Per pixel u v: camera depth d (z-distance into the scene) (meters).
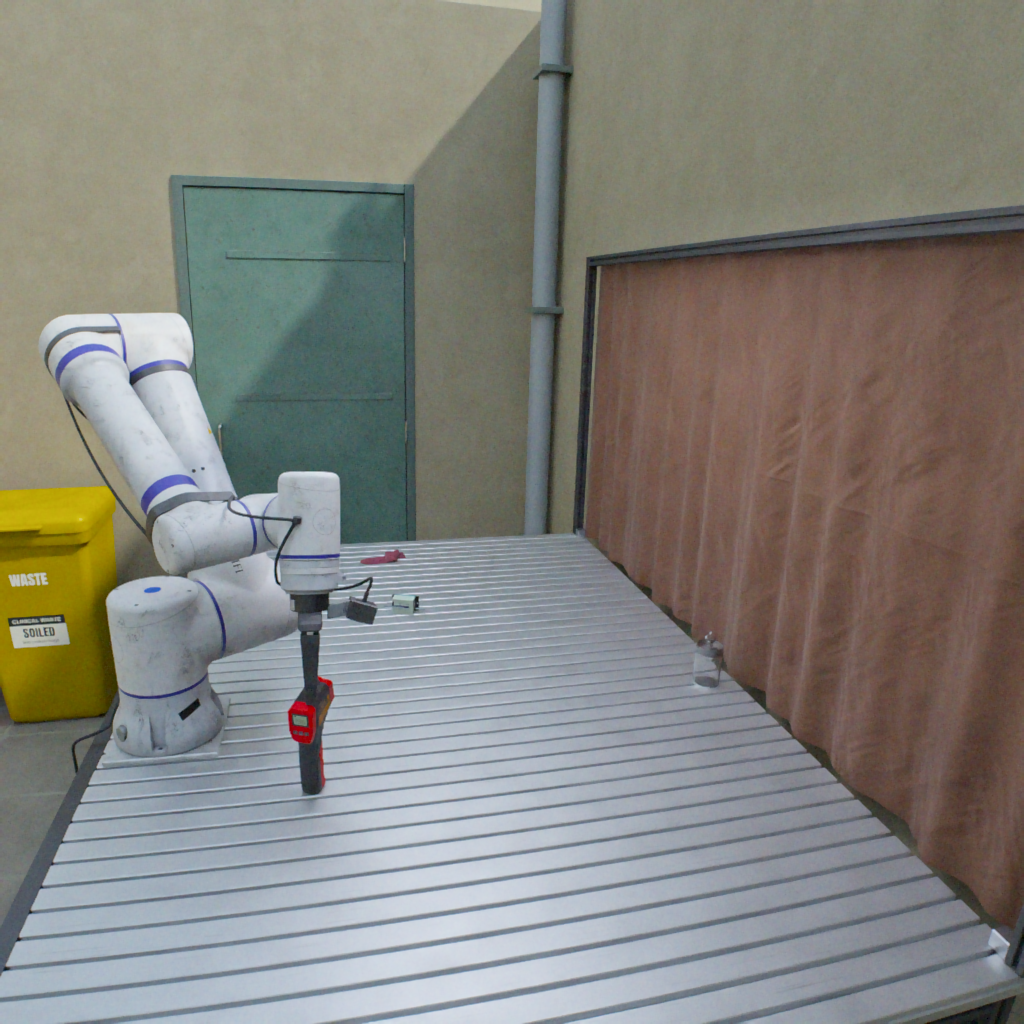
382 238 3.126
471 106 3.059
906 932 0.965
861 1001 0.864
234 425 3.200
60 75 2.686
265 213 2.993
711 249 1.608
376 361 3.264
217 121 2.859
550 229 2.889
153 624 1.244
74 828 1.119
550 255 2.918
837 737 1.323
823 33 1.339
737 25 1.623
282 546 1.167
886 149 1.206
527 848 1.120
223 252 2.998
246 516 1.160
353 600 1.208
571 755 1.358
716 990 0.883
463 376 3.374
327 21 2.847
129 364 1.471
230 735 1.385
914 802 1.161
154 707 1.284
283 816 1.172
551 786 1.271
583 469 2.571
